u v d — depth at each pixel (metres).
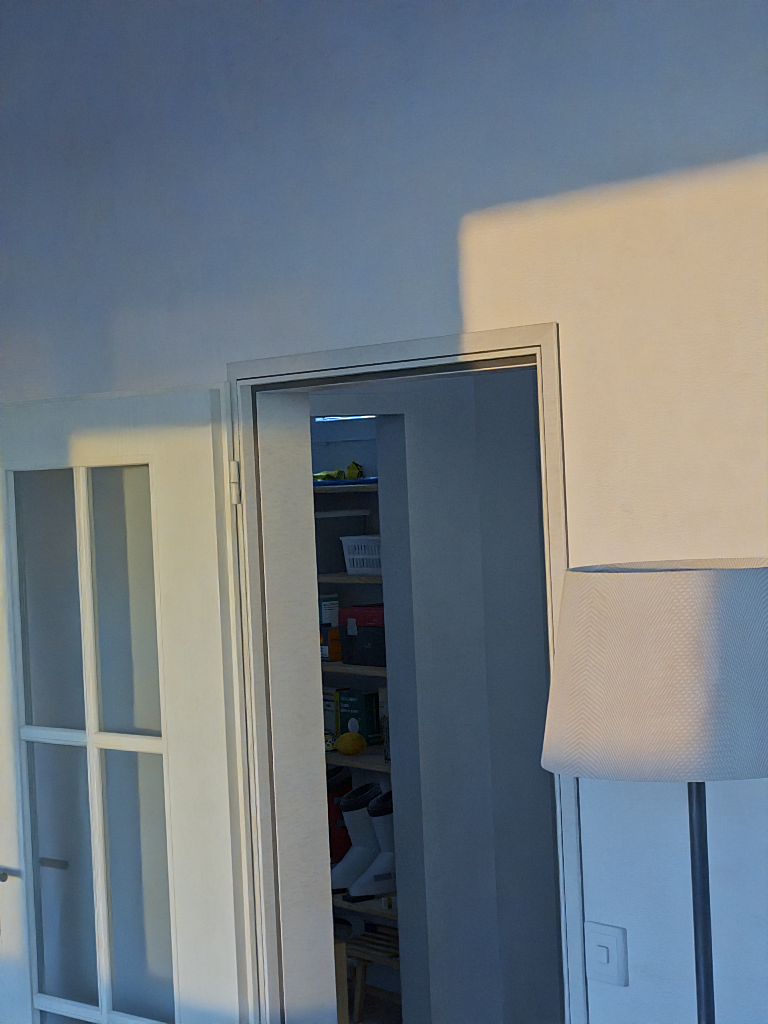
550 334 3.359
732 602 2.559
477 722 6.338
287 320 3.977
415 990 6.274
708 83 3.072
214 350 4.190
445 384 6.284
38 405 4.489
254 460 4.116
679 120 3.123
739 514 3.063
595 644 2.609
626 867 3.293
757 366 3.021
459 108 3.536
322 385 3.922
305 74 3.892
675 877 3.206
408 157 3.654
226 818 4.122
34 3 4.728
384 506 6.284
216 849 4.147
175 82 4.260
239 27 4.062
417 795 6.220
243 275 4.092
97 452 4.355
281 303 3.991
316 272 3.893
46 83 4.701
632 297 3.221
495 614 6.311
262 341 4.049
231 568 4.118
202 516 4.132
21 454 4.539
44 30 4.697
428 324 3.631
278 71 3.962
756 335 3.020
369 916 7.350
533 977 6.249
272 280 4.012
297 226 3.936
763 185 2.995
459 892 6.293
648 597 2.572
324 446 7.615
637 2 3.182
